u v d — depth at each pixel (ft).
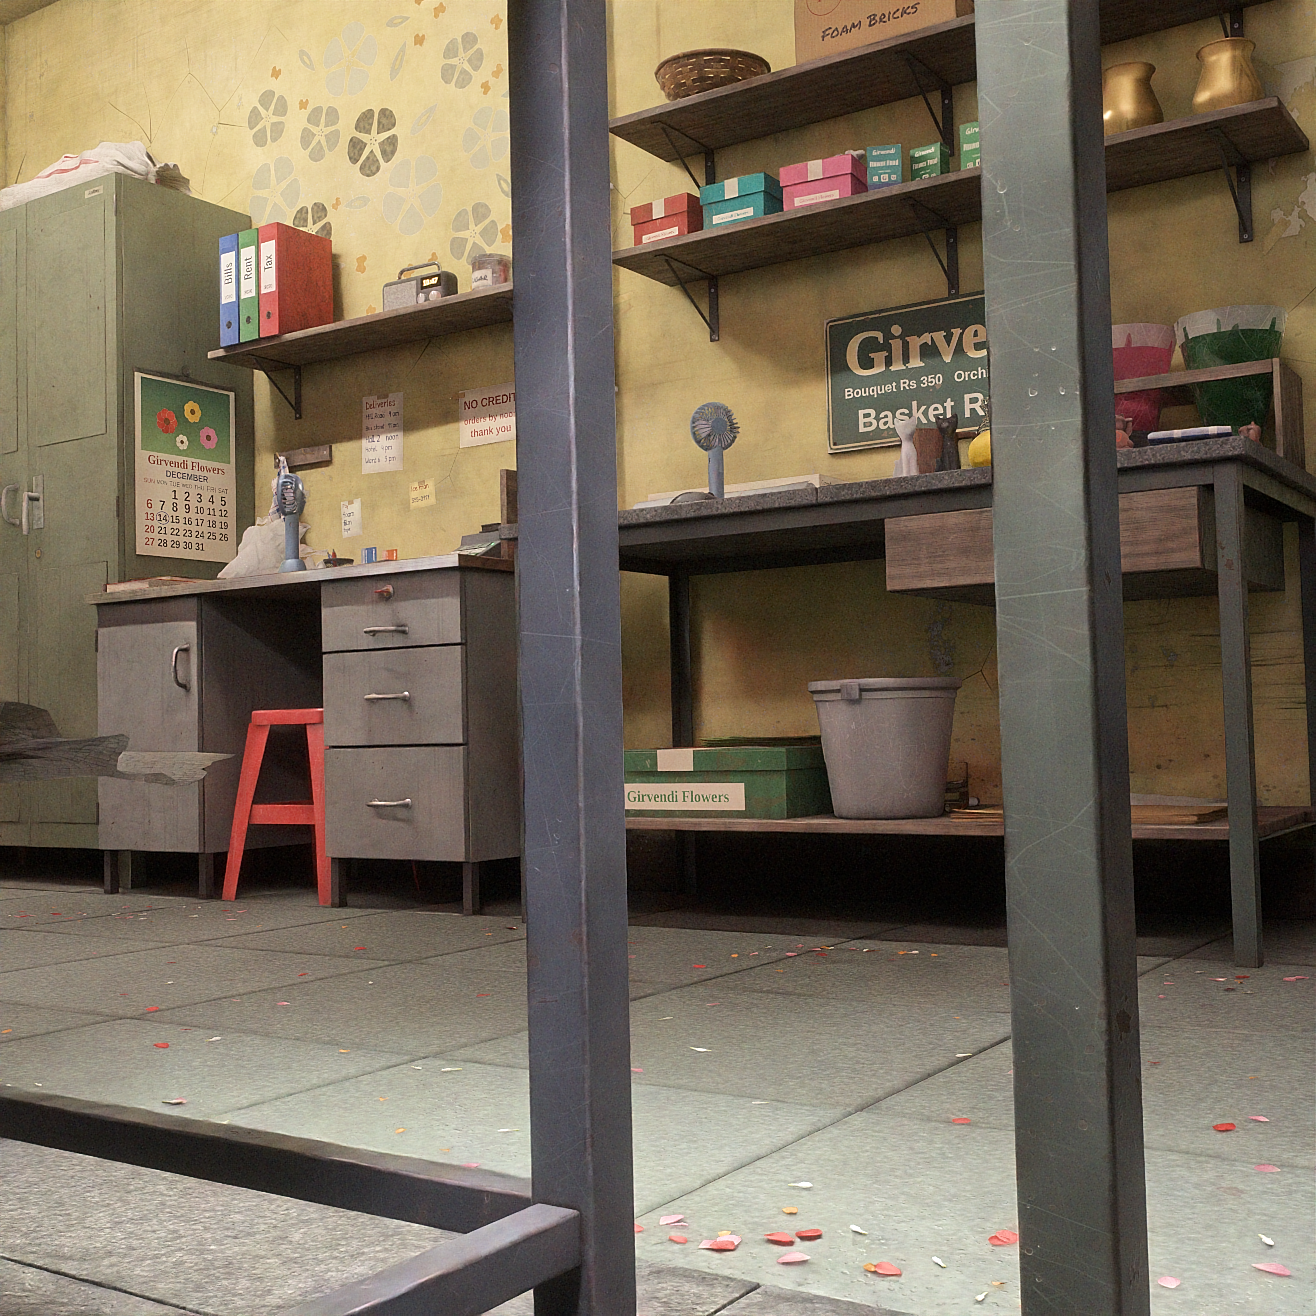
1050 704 0.991
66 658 13.799
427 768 10.951
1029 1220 0.989
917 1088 5.327
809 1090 5.337
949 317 10.833
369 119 14.066
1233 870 7.751
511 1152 4.640
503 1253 1.213
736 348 11.844
